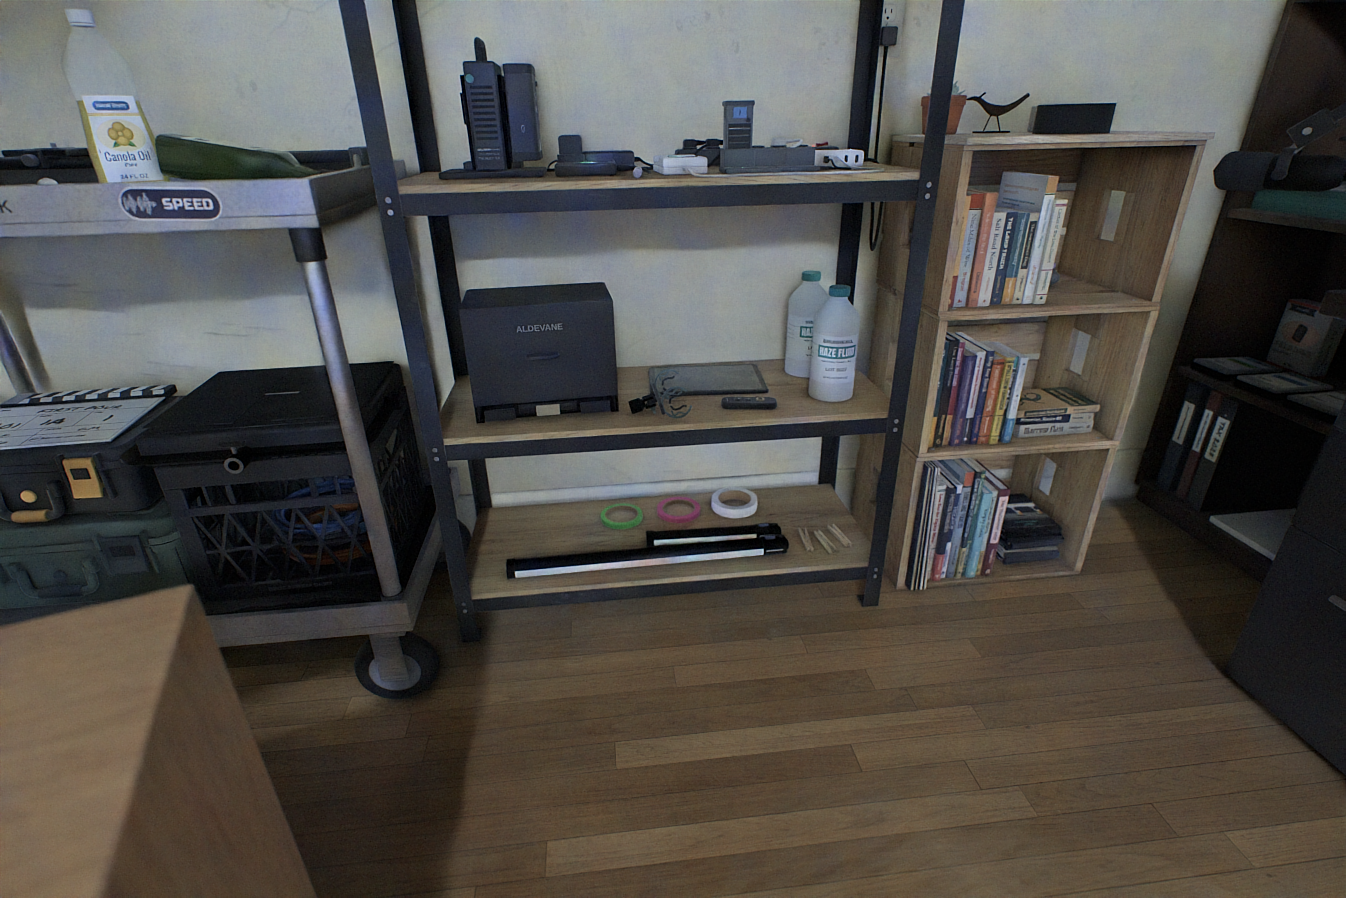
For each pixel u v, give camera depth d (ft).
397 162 4.206
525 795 3.636
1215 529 5.449
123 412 4.097
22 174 4.139
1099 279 4.817
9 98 4.122
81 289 4.620
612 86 4.460
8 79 4.082
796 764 3.784
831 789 3.639
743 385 4.730
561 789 3.666
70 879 1.234
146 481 3.922
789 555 4.918
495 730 4.031
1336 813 3.466
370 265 4.765
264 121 4.323
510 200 3.542
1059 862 3.263
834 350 4.337
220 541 4.181
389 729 4.051
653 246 4.926
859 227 4.877
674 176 3.729
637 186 3.584
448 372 5.156
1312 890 3.126
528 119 3.707
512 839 3.414
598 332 4.132
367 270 4.777
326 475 3.771
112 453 3.741
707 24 4.370
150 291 4.674
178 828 1.580
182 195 2.821
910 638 4.685
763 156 3.839
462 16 4.203
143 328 4.772
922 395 4.562
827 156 4.127
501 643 4.710
